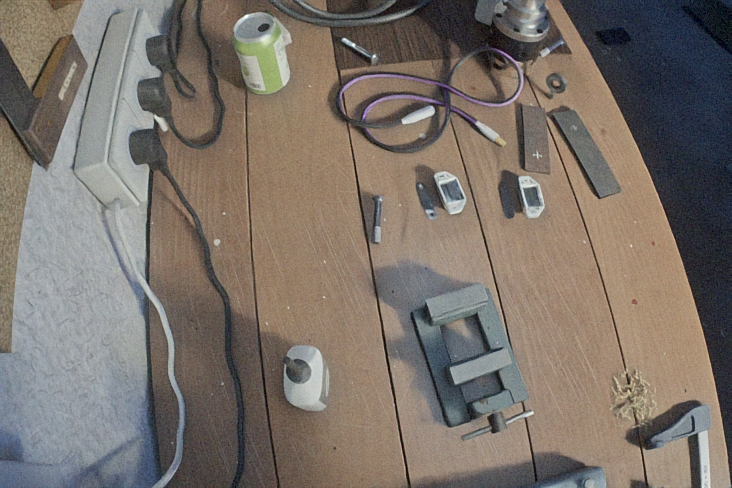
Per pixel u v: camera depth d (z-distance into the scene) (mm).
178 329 542
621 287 555
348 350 533
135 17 494
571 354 526
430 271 567
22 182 299
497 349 496
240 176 618
